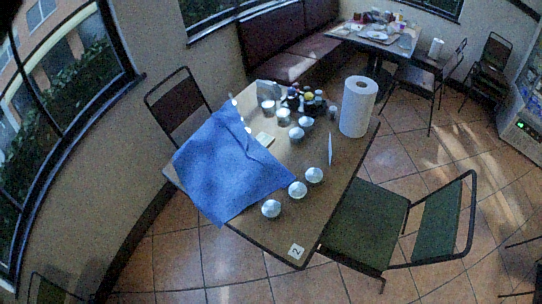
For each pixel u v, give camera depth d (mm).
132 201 1140
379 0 2066
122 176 1007
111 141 852
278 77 1637
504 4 1165
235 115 908
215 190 720
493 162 1775
